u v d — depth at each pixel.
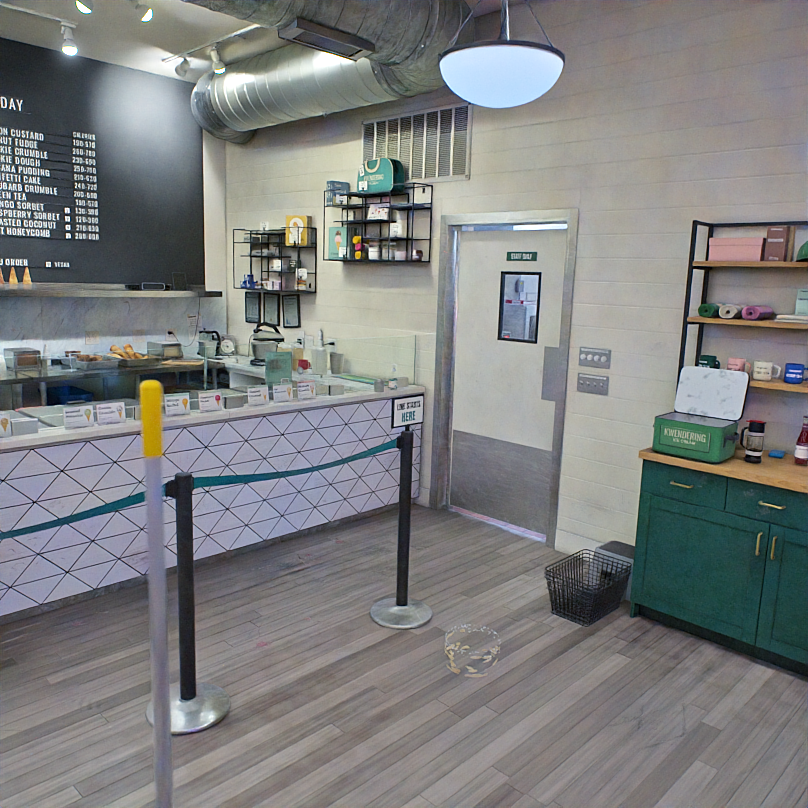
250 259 6.369
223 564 4.239
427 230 5.136
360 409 4.882
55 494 3.498
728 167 3.661
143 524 3.854
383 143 5.630
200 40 5.317
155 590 1.031
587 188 4.225
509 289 10.608
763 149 3.537
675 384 3.971
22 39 5.426
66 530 3.561
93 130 5.954
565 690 3.046
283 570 4.181
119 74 6.039
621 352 4.179
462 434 5.193
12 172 5.564
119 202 6.191
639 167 3.990
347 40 3.577
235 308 6.981
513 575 4.212
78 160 5.898
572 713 2.886
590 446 4.385
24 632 3.385
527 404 4.768
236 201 6.784
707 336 3.822
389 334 5.516
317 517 4.741
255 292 6.677
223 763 2.531
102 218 6.107
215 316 6.999
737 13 3.557
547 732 2.759
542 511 4.769
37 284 5.807
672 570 3.526
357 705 2.894
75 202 5.931
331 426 4.718
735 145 3.626
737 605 3.320
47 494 3.470
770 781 2.525
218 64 5.364
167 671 1.063
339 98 4.901
